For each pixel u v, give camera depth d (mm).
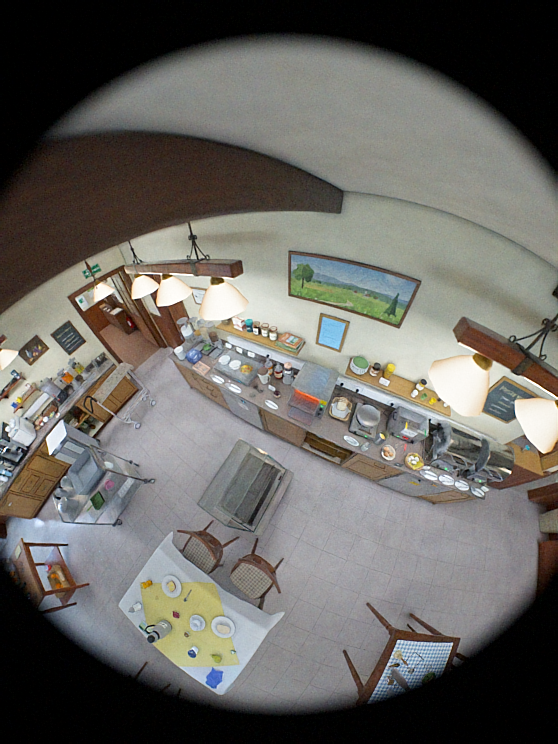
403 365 1347
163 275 978
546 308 428
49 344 1585
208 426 2633
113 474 1568
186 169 152
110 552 1239
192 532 1151
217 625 632
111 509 1501
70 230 87
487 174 99
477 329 377
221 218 1156
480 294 679
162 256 1800
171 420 2680
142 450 2298
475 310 752
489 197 166
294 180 358
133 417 2678
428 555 1284
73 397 1887
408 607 912
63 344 1801
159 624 526
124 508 1557
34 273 73
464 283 705
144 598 682
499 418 1025
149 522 1633
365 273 1009
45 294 1315
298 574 1365
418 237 700
